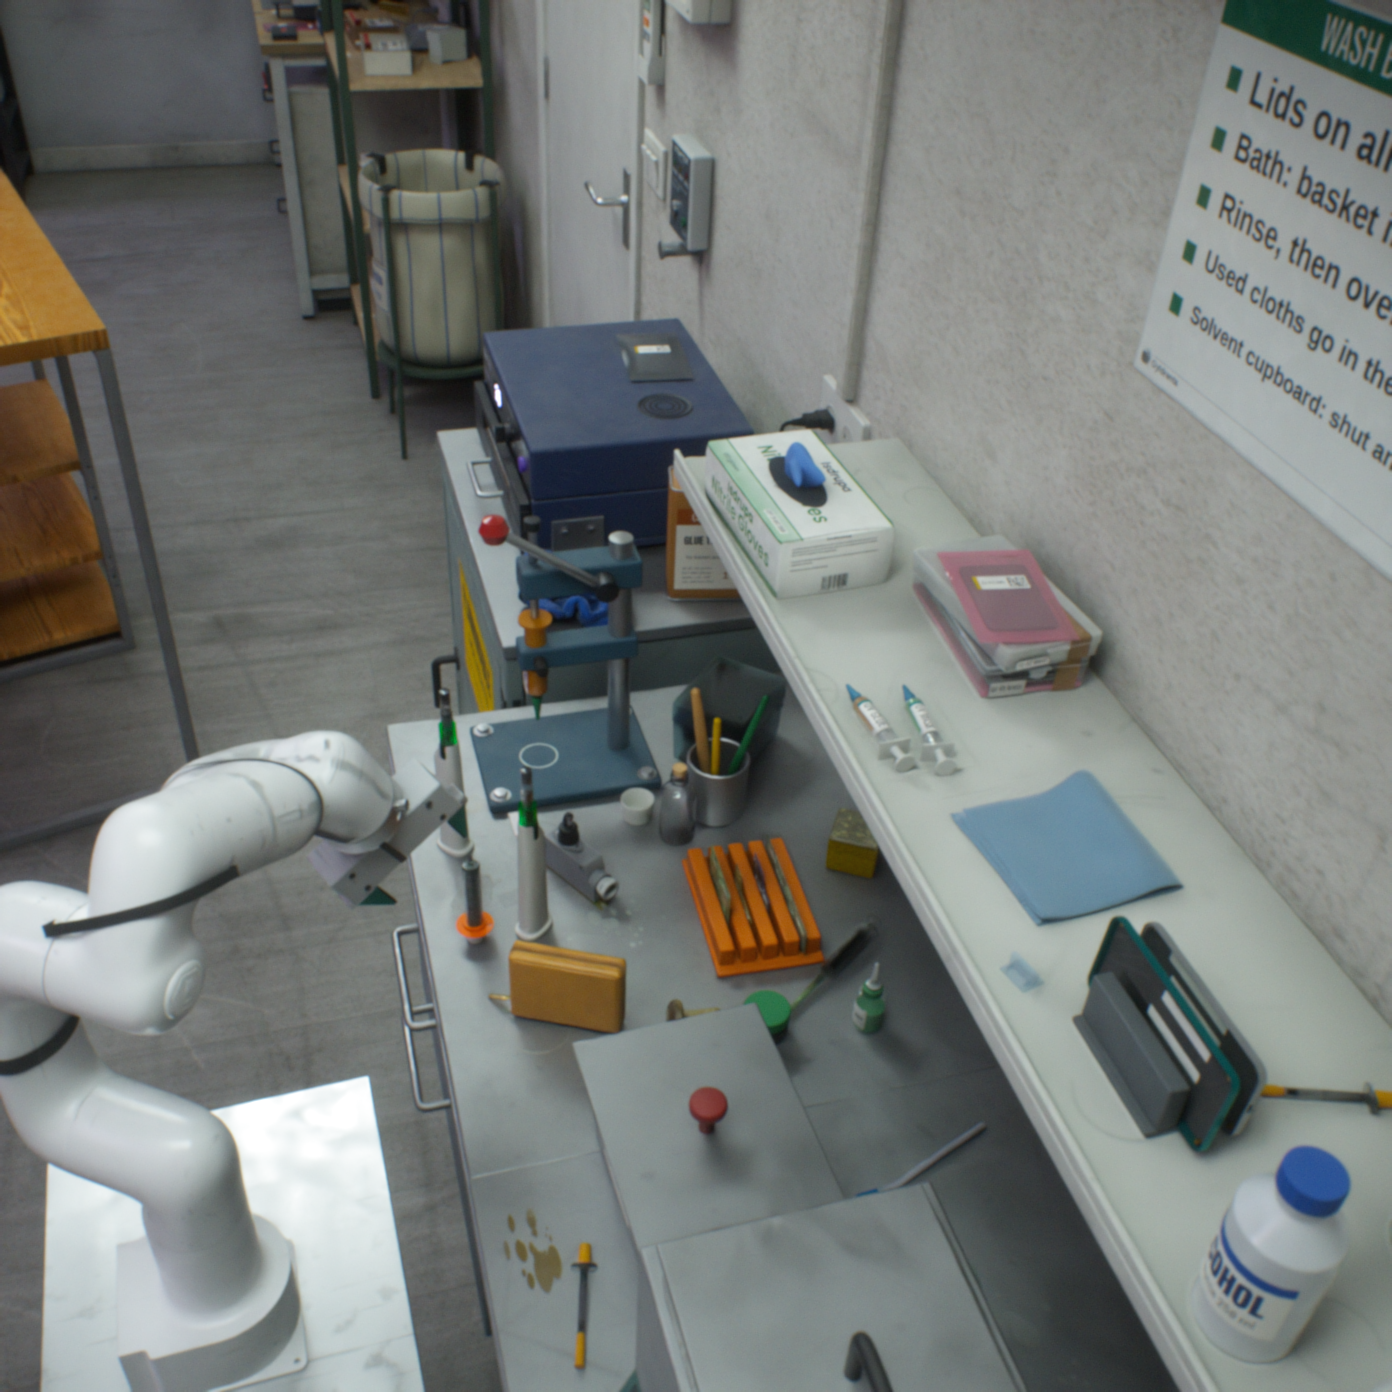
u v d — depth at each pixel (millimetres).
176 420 4167
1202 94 1063
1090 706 1282
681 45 2309
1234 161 1038
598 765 1677
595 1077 1223
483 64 3842
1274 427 1035
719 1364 861
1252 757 1118
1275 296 1015
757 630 1876
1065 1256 1216
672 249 2344
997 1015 980
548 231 3586
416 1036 2443
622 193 2824
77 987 969
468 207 3638
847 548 1384
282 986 2517
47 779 2918
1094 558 1304
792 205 1924
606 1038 1256
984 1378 861
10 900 999
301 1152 1403
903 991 1441
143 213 5484
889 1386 806
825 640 1346
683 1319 882
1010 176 1357
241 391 4331
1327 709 1026
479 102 4394
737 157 2116
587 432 1872
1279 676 1073
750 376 2196
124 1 5535
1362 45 905
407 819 1258
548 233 3589
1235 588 1110
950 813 1158
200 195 5668
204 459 3992
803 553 1370
